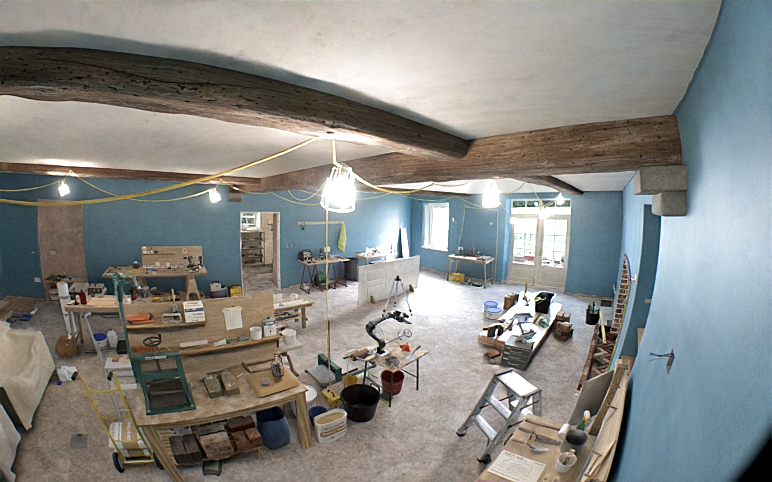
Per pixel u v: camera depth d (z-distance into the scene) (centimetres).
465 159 134.2
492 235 714.0
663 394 34.3
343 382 258.4
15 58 21.1
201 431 127.1
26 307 206.4
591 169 92.5
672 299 57.2
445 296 611.6
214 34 44.2
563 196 567.5
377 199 847.2
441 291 651.4
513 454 93.2
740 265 17.5
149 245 437.5
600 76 51.1
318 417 187.6
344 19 43.6
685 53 28.1
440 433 186.0
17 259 225.3
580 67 49.7
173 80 51.0
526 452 92.0
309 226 690.4
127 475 69.1
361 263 799.4
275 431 161.0
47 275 287.9
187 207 496.0
